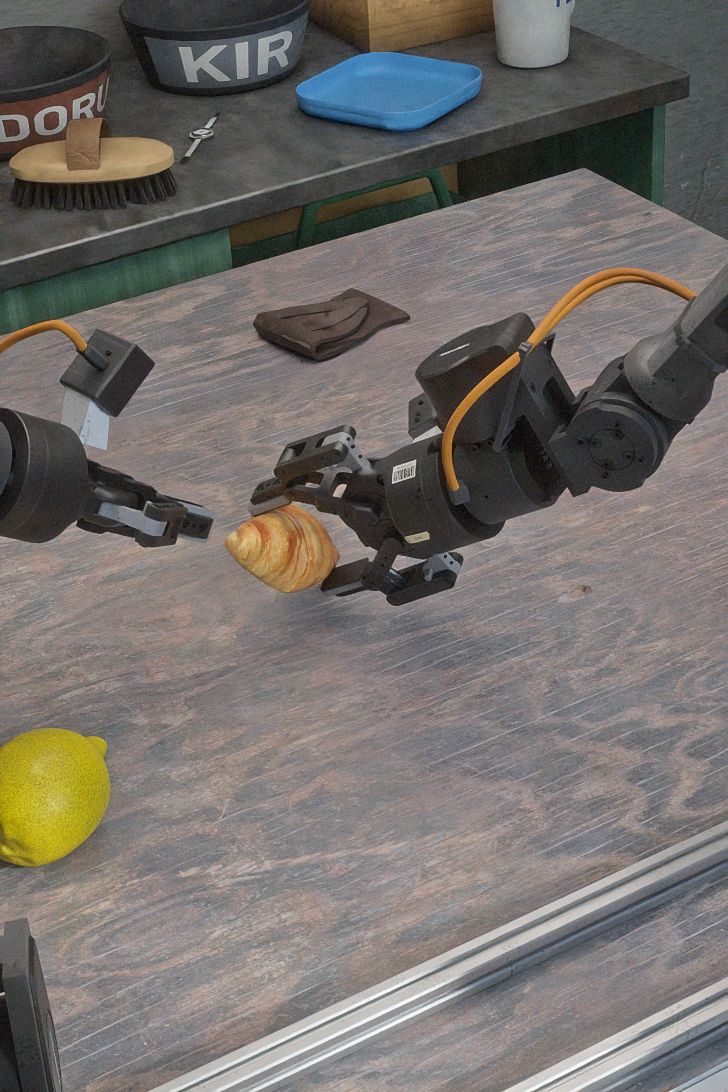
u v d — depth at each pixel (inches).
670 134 109.96
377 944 40.57
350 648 49.92
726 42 108.90
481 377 43.37
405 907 41.48
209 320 67.68
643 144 85.50
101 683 49.34
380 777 45.32
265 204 74.41
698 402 41.83
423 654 49.47
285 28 83.03
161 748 46.84
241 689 48.71
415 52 87.33
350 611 51.39
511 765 45.37
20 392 63.86
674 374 41.28
